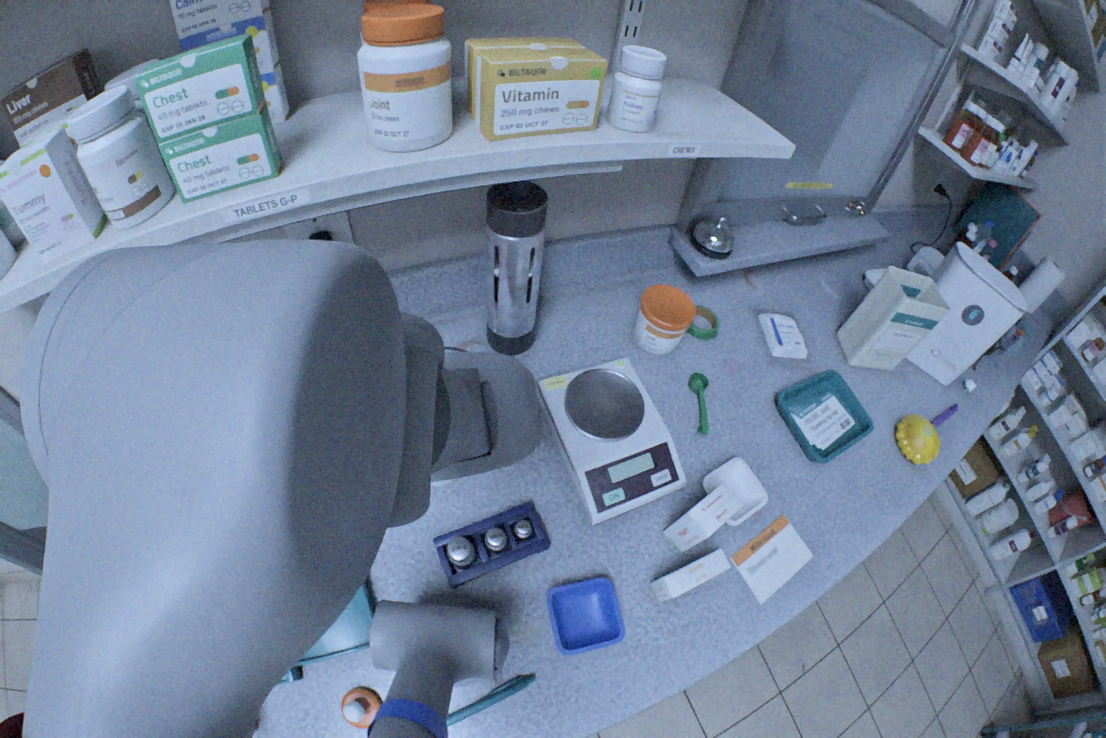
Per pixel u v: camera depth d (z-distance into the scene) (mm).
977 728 830
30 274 178
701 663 408
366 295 69
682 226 727
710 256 691
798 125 1775
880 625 1173
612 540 496
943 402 700
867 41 1261
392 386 83
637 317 674
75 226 188
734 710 1010
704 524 431
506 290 536
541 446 563
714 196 689
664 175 648
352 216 499
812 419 627
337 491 57
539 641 414
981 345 624
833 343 754
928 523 1442
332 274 58
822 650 1127
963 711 895
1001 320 569
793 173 987
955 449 629
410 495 128
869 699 997
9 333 309
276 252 56
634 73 313
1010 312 548
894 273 634
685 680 395
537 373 633
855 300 852
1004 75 500
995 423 1232
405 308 631
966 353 656
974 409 700
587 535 497
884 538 516
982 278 562
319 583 53
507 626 420
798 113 1749
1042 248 1064
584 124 335
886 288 627
